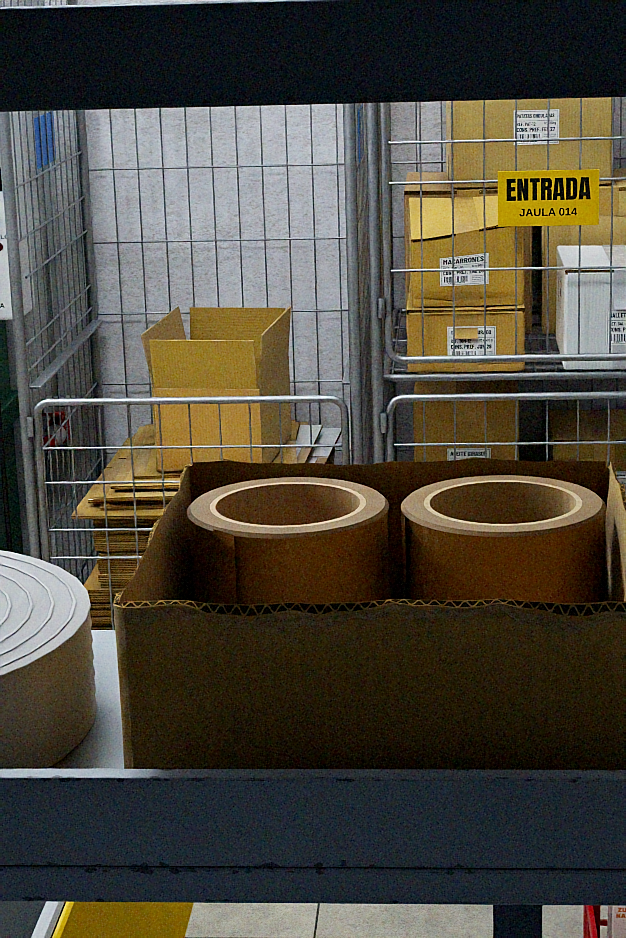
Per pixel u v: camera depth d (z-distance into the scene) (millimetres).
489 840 784
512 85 713
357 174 3944
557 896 789
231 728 817
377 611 797
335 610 799
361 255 4119
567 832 781
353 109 3639
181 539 976
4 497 4128
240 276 4588
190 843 794
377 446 3820
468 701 807
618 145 4440
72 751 917
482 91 714
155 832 794
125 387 4646
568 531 914
